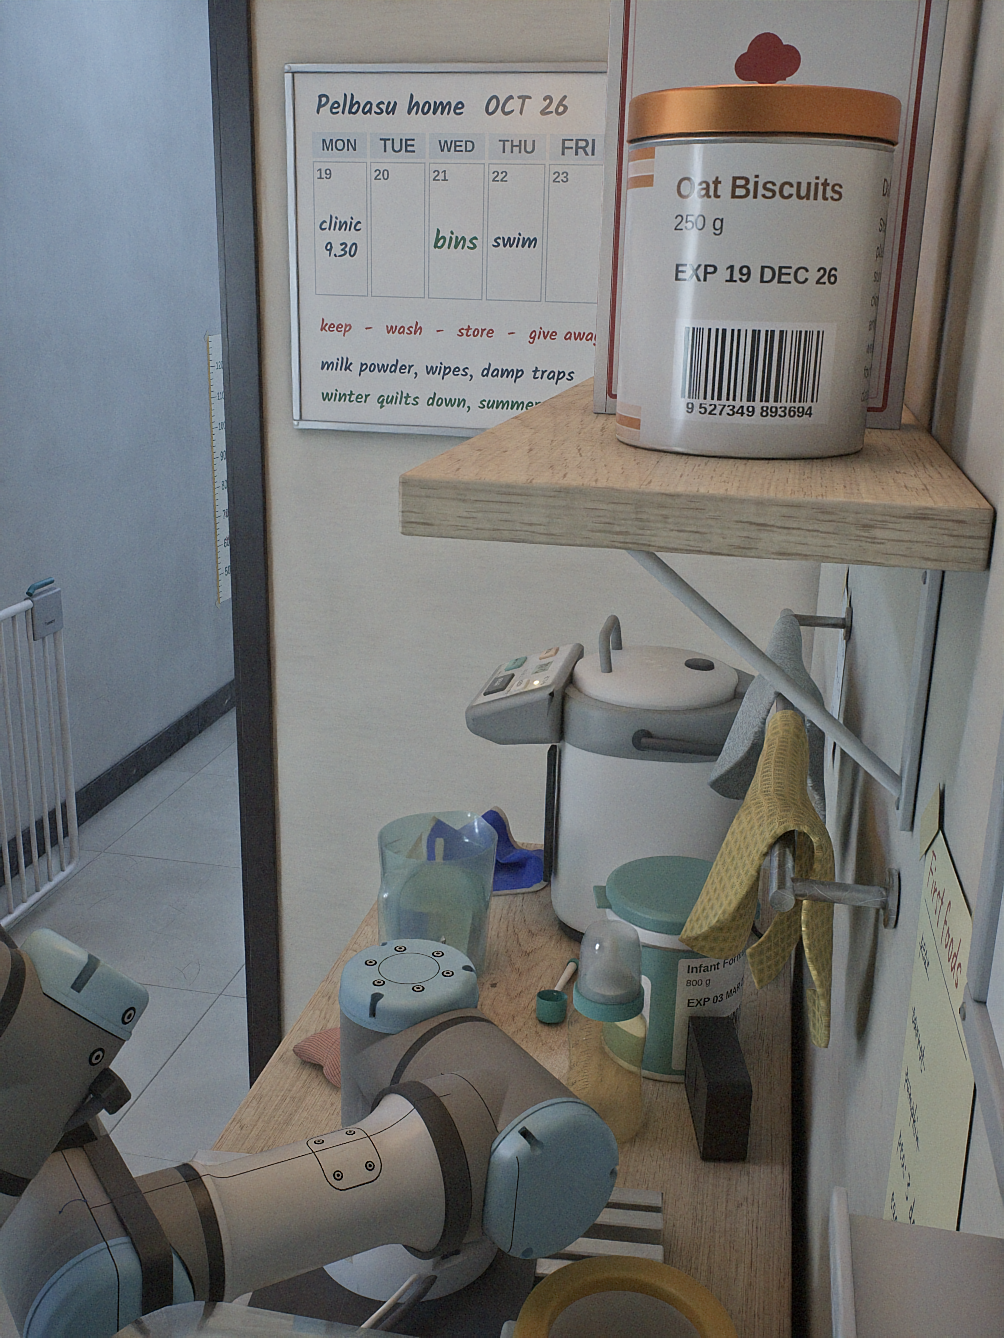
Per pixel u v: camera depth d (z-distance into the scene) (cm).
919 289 74.7
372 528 194.5
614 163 63.1
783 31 59.5
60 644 317.2
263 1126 109.9
